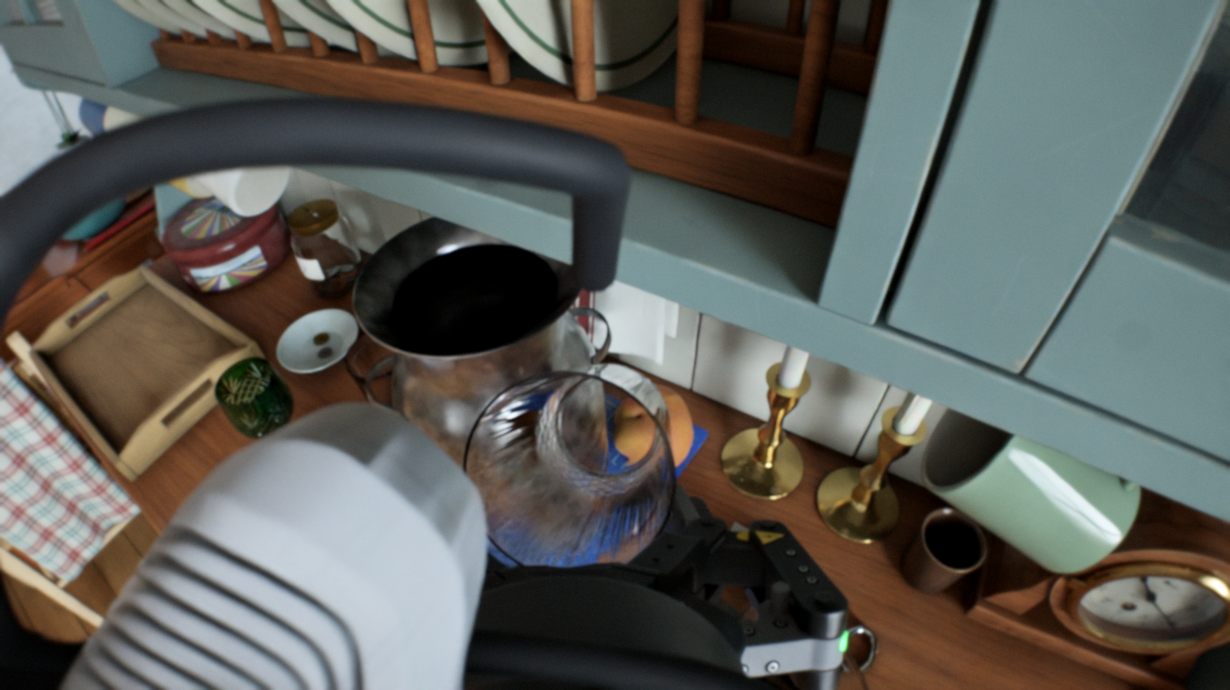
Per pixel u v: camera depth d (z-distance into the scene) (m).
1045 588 0.412
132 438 0.580
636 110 0.235
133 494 0.576
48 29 0.406
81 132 1.605
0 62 1.340
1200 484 0.143
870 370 0.191
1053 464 0.240
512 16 0.210
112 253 1.223
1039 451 0.241
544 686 0.072
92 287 1.213
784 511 0.577
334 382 0.702
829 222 0.215
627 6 0.290
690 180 0.237
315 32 0.273
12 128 1.452
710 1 0.391
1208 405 0.129
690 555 0.157
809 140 0.204
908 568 0.506
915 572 0.496
